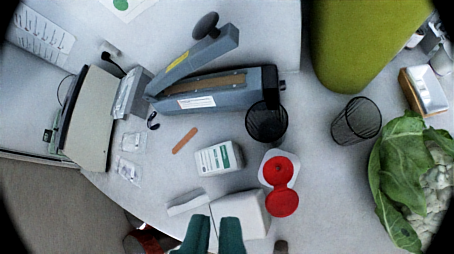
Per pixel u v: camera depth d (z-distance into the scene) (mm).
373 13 83
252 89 269
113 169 484
